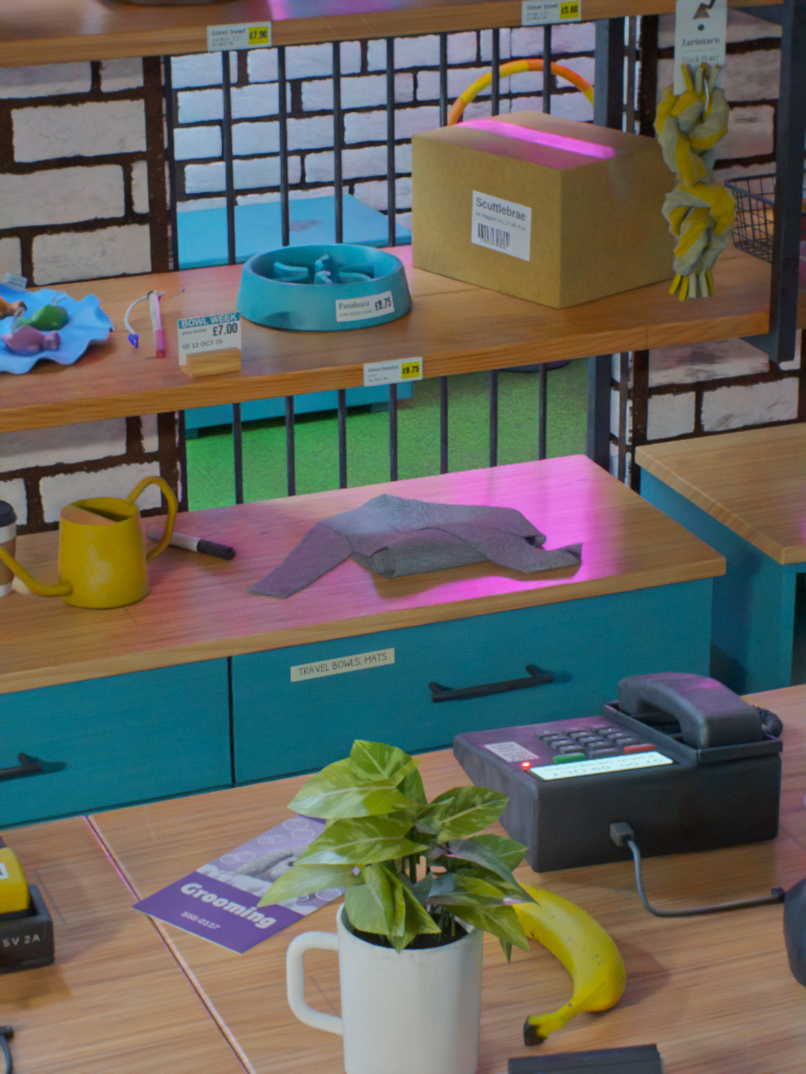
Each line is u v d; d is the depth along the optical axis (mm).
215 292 3278
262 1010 1662
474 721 3279
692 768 1822
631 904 1782
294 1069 1600
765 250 3432
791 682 3591
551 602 3248
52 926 1697
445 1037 1554
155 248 3412
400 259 3412
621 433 3787
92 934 1750
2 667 3026
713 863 1834
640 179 3232
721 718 1834
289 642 3131
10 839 1873
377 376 3021
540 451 3799
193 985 1695
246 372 2983
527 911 1725
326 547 3350
